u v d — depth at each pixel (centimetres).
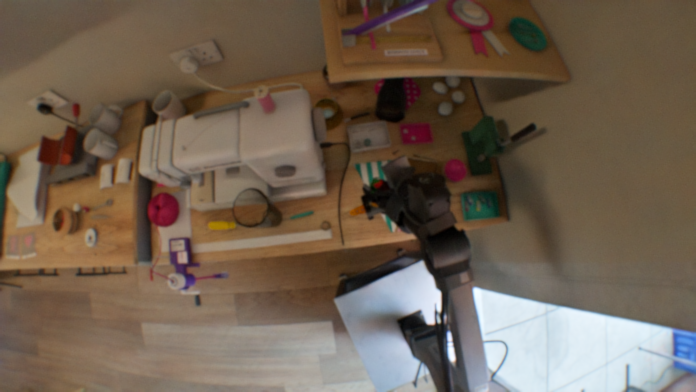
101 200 67.6
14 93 47.1
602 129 36.3
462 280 33.0
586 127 40.4
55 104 58.3
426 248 36.6
